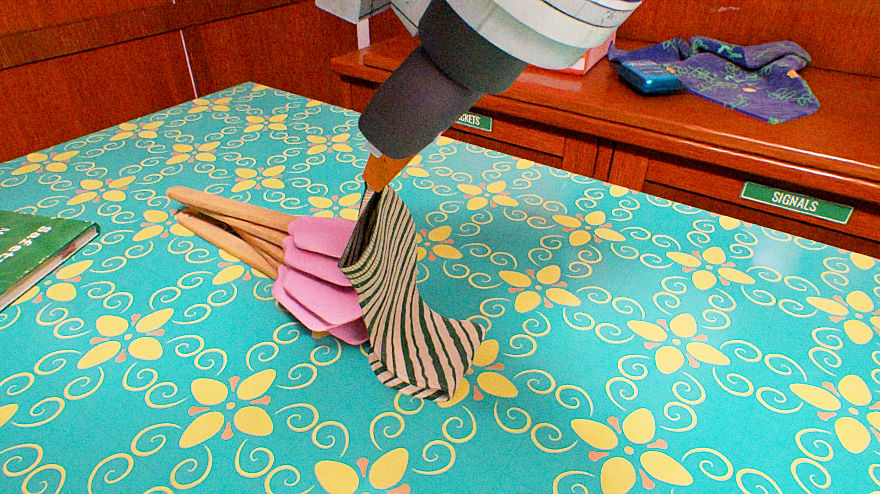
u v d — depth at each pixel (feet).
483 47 0.858
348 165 2.383
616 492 1.164
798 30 3.177
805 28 3.156
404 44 3.499
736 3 3.277
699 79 2.905
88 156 2.411
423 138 0.905
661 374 1.435
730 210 2.468
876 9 2.955
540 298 1.677
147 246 1.866
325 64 4.669
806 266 1.834
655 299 1.682
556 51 0.805
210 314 1.595
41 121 3.013
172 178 2.261
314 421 1.298
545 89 2.849
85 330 1.533
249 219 1.696
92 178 2.249
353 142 2.577
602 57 3.334
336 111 2.889
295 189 2.203
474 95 0.974
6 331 1.526
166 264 1.786
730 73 2.998
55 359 1.444
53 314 1.585
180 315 1.589
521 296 1.683
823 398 1.380
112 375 1.403
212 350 1.479
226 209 1.745
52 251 1.744
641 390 1.391
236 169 2.335
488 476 1.189
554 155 2.816
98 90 3.208
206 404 1.333
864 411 1.350
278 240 1.626
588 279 1.758
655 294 1.702
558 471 1.202
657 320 1.605
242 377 1.404
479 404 1.346
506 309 1.633
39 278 1.704
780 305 1.669
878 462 1.235
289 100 3.008
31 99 2.940
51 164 2.344
